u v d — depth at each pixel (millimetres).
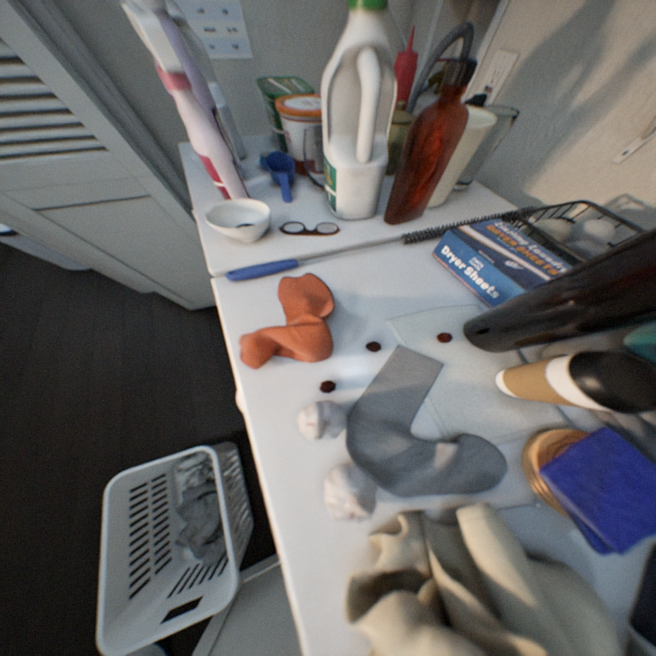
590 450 178
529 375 198
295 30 525
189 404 1093
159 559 808
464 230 301
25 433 1012
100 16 436
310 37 542
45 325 1310
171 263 961
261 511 885
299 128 385
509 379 222
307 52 564
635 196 360
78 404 1083
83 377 1153
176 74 249
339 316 292
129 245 817
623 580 169
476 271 292
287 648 484
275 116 460
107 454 976
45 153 523
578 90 367
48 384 1130
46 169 543
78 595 759
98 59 482
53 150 515
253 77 577
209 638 573
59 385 1129
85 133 503
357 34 209
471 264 294
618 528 152
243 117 648
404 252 360
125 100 541
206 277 1118
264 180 471
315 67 594
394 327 284
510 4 394
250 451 993
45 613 736
